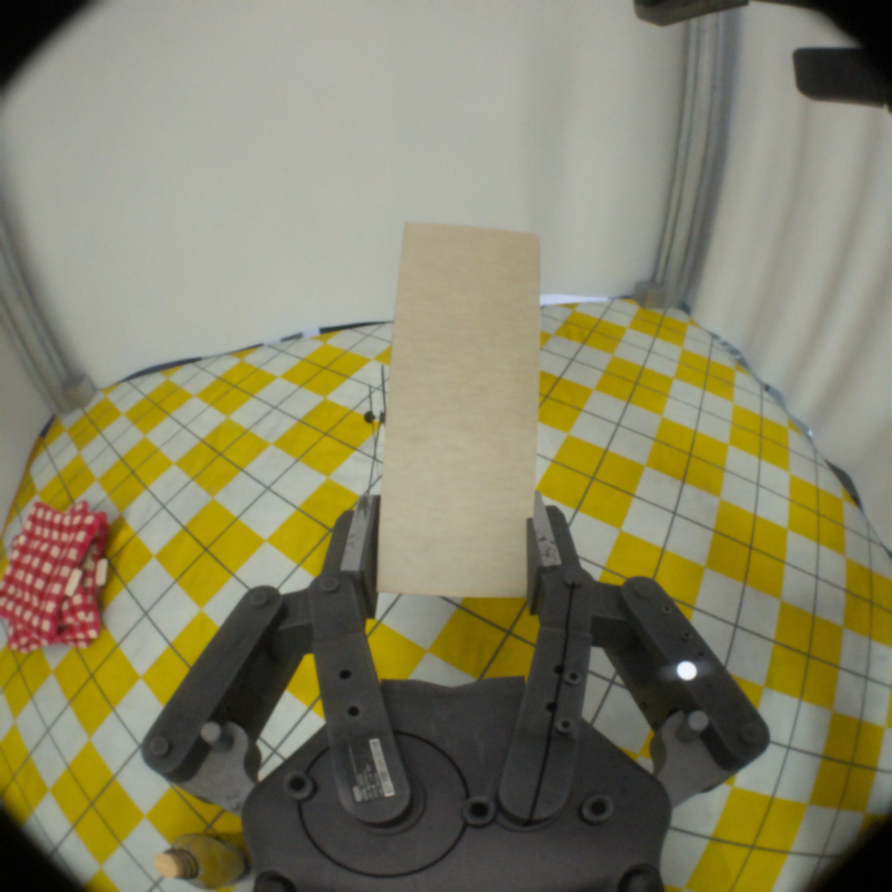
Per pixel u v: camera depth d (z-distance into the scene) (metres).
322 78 0.361
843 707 0.213
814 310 0.402
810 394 0.431
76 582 0.276
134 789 0.194
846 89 0.060
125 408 0.504
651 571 0.334
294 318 0.585
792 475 0.396
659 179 0.529
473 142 0.464
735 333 0.563
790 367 0.470
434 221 0.531
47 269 0.384
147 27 0.226
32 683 0.231
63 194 0.337
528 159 0.483
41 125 0.250
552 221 0.573
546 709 0.072
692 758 0.066
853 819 0.134
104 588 0.317
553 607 0.100
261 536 0.367
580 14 0.340
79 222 0.378
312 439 0.450
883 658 0.230
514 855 0.050
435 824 0.057
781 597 0.300
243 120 0.370
